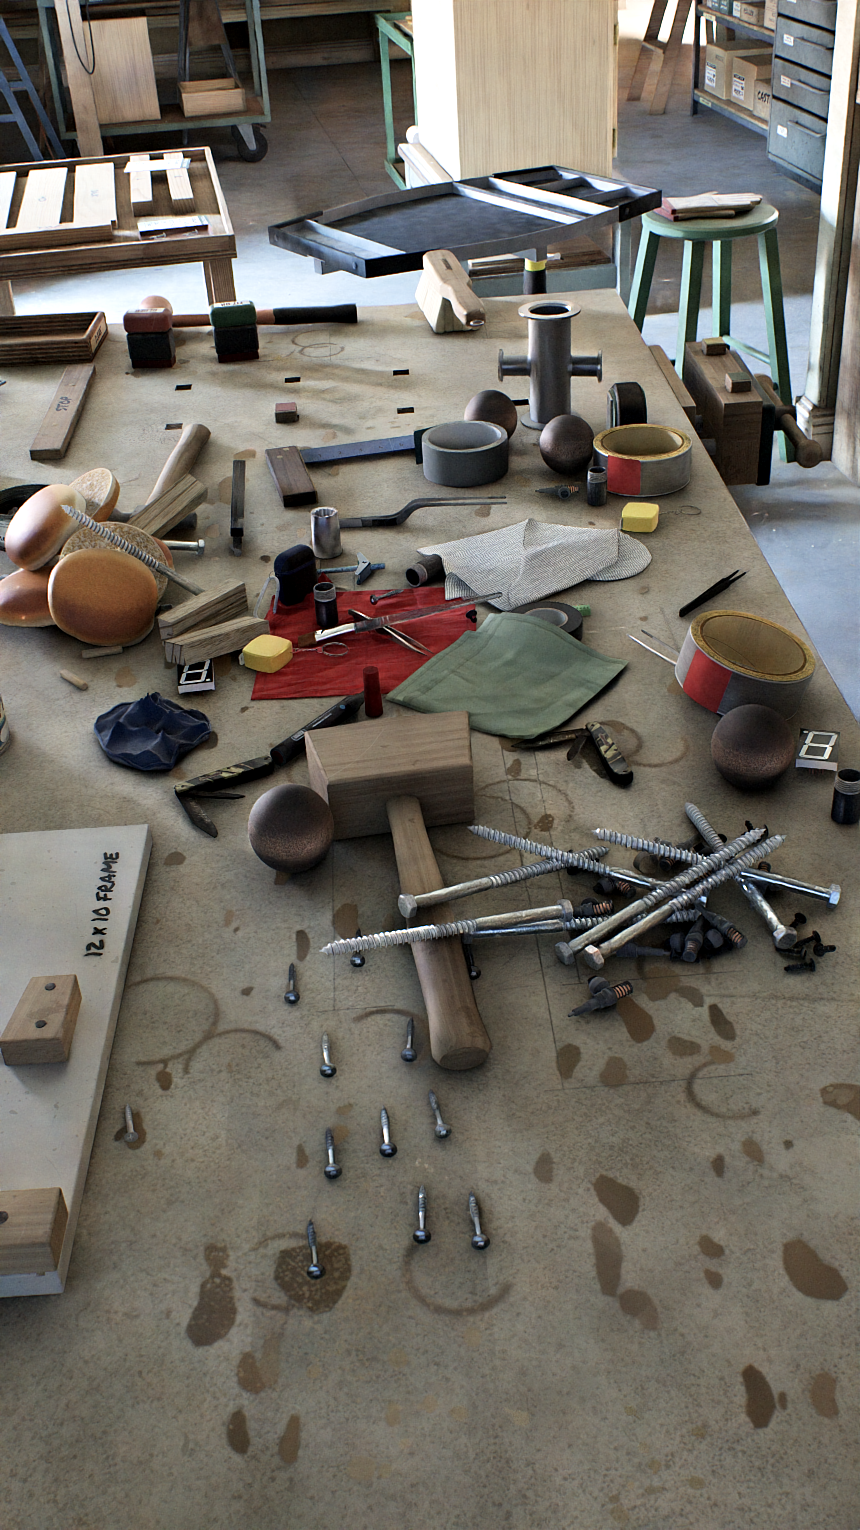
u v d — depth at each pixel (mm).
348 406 1974
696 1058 952
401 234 3232
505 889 1105
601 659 1371
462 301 2082
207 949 1065
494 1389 764
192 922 1091
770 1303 799
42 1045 942
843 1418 741
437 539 1617
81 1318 812
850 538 3536
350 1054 970
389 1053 969
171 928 1086
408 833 1111
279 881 1126
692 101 7772
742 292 5203
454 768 1143
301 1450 741
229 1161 899
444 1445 740
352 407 1970
